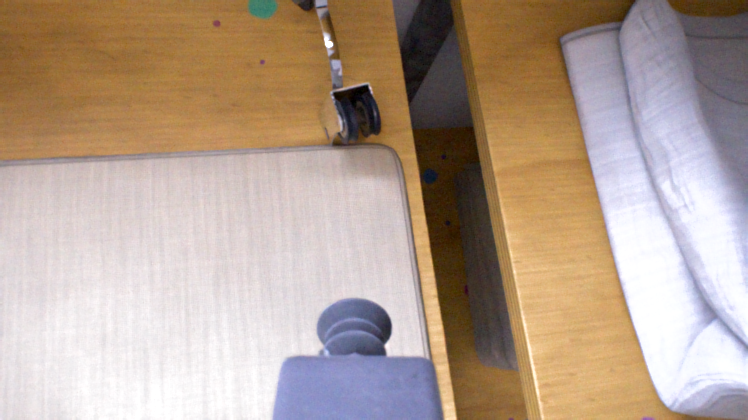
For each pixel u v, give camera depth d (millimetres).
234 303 355
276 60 411
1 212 341
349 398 101
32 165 355
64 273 341
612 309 382
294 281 365
